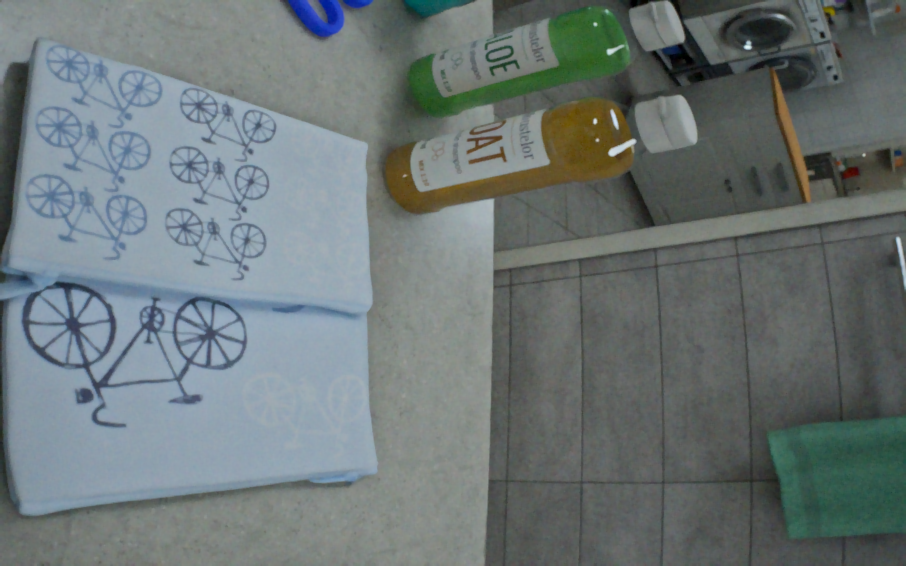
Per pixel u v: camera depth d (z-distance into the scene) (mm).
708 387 1508
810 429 1259
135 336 246
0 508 195
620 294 1708
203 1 309
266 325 302
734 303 1536
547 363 1760
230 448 266
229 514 271
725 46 4184
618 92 3527
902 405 1247
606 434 1608
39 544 202
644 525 1476
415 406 387
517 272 1899
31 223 208
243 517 276
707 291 1583
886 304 1333
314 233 326
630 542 1479
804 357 1404
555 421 1693
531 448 1704
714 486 1420
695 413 1504
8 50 225
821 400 1352
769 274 1509
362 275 342
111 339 237
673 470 1486
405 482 367
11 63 226
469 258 461
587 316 1740
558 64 388
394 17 442
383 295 383
